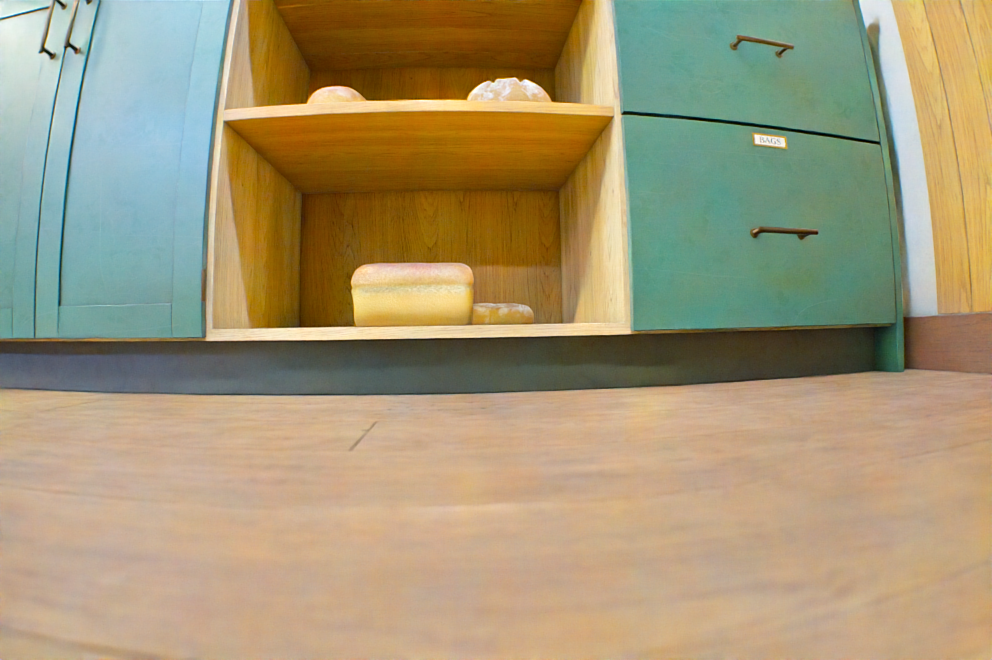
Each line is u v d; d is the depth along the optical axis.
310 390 0.913
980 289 0.837
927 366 0.974
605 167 1.018
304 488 0.350
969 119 0.825
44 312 0.788
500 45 1.348
